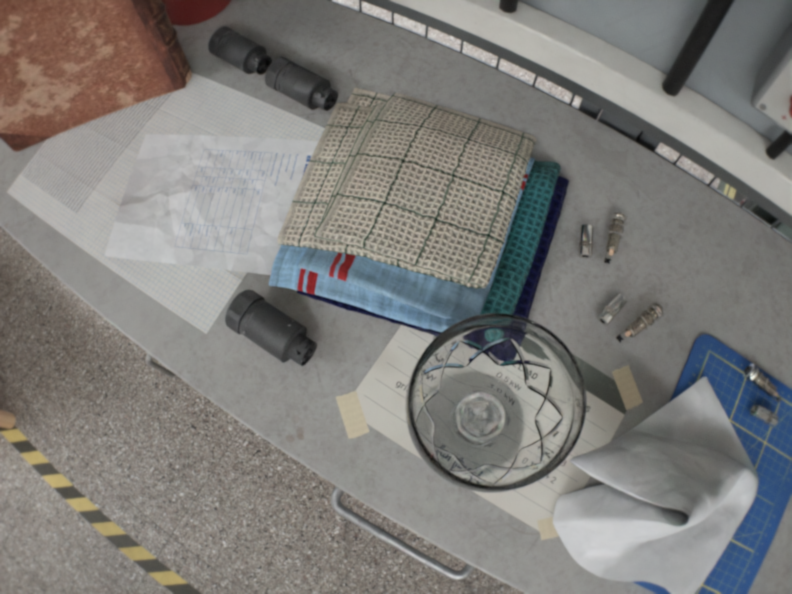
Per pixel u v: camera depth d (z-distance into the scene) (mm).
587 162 551
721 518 411
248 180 546
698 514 334
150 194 543
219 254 519
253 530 1225
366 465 456
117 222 534
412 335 492
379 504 445
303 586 1180
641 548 421
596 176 545
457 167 507
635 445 404
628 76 455
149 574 1179
